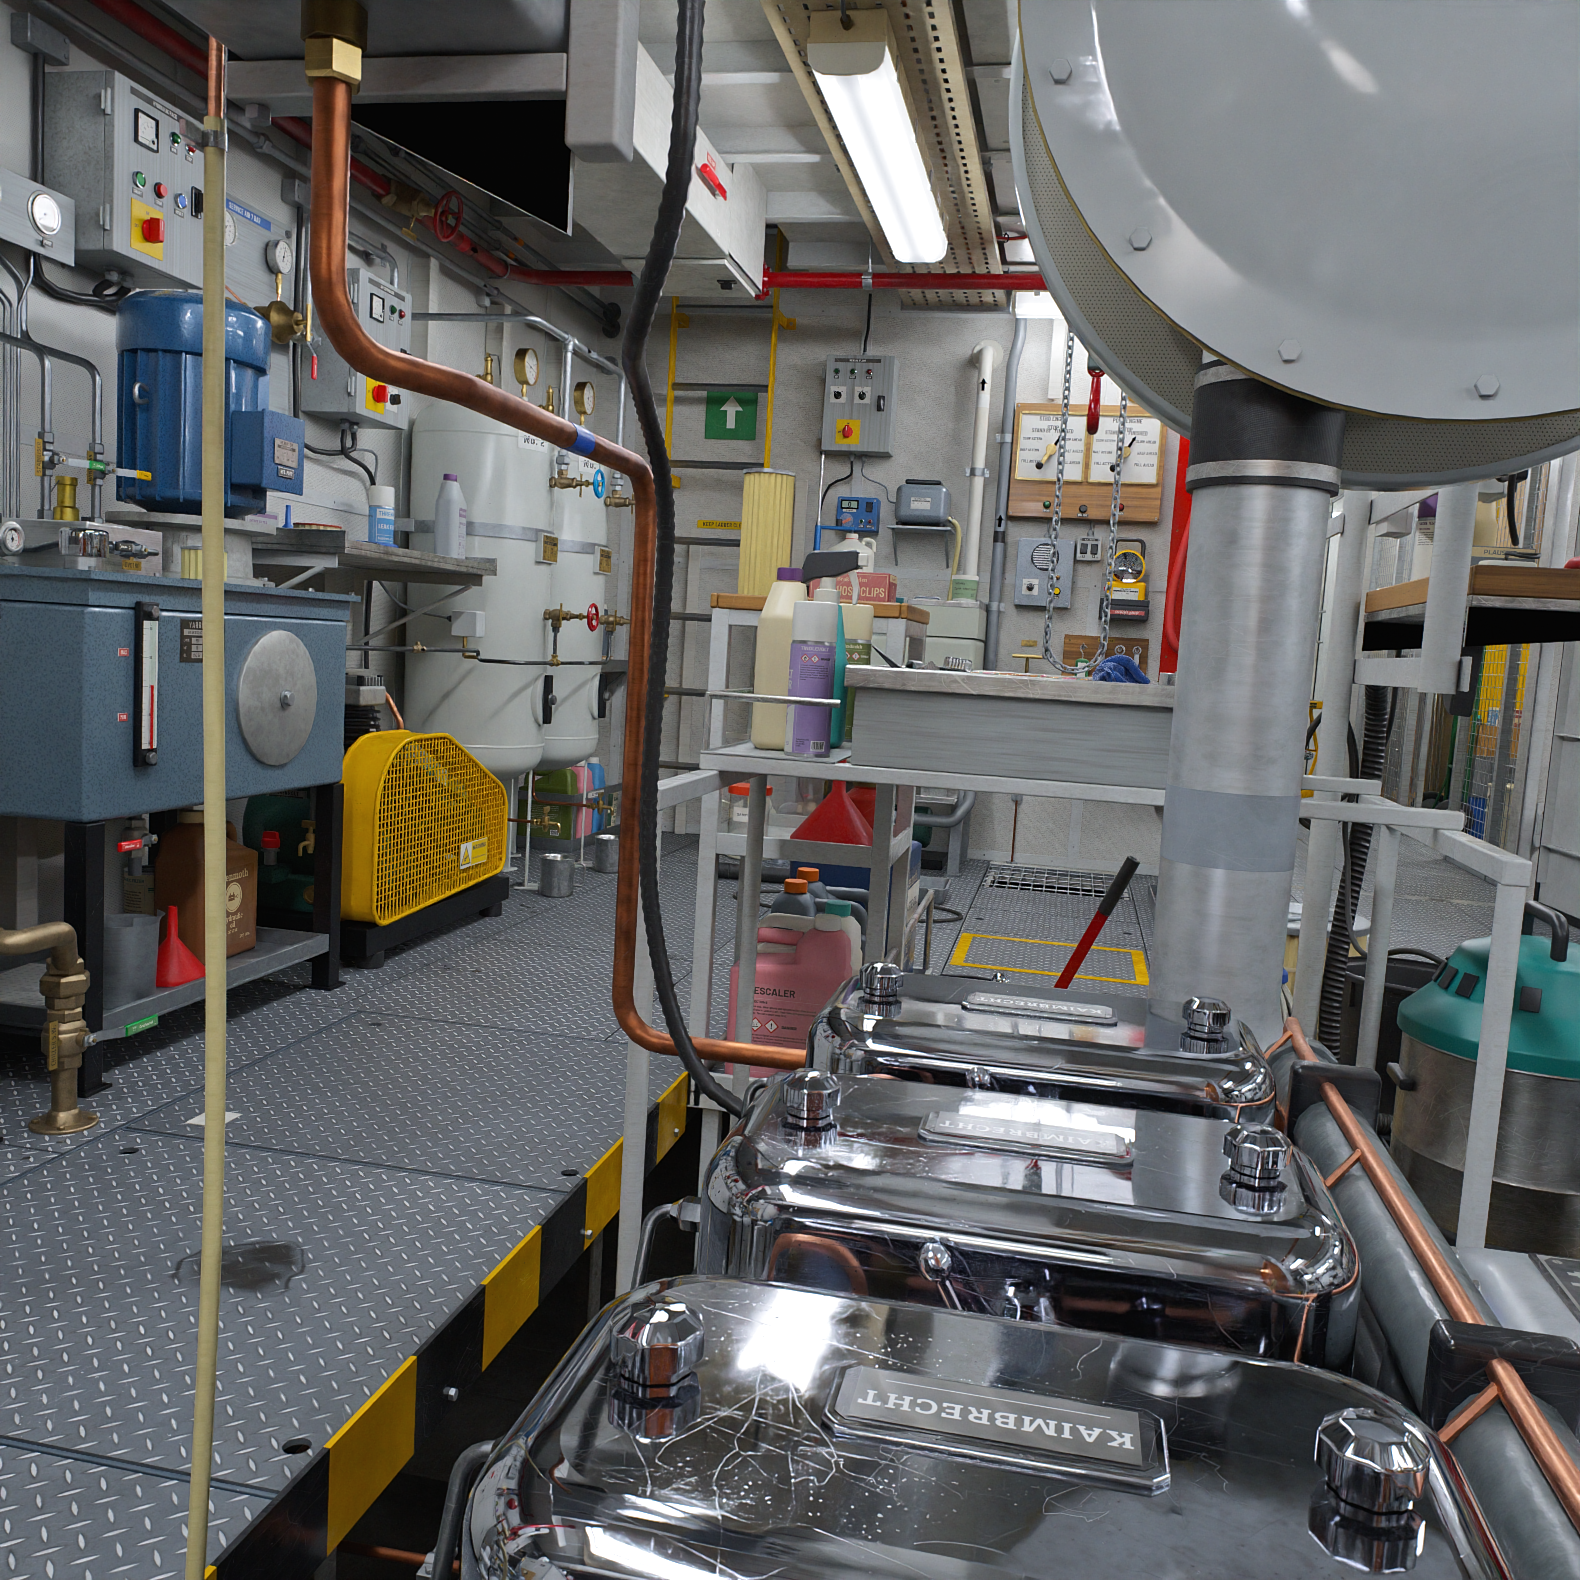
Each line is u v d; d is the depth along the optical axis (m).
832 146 3.318
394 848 2.971
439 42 0.727
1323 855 2.196
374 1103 2.139
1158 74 1.024
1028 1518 0.362
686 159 0.743
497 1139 2.020
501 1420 2.083
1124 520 4.833
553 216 0.745
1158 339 1.286
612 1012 2.740
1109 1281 0.558
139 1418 1.270
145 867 2.731
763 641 1.729
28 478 2.498
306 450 3.373
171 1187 1.782
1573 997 1.634
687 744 5.262
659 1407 0.403
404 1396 1.275
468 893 3.398
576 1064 2.394
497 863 3.522
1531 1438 0.467
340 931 2.981
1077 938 3.771
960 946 3.565
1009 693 1.577
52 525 2.250
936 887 4.345
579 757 4.309
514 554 3.737
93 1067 2.107
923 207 3.399
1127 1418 0.406
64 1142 1.907
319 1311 1.487
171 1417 1.275
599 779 5.015
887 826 2.102
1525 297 0.989
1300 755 1.125
